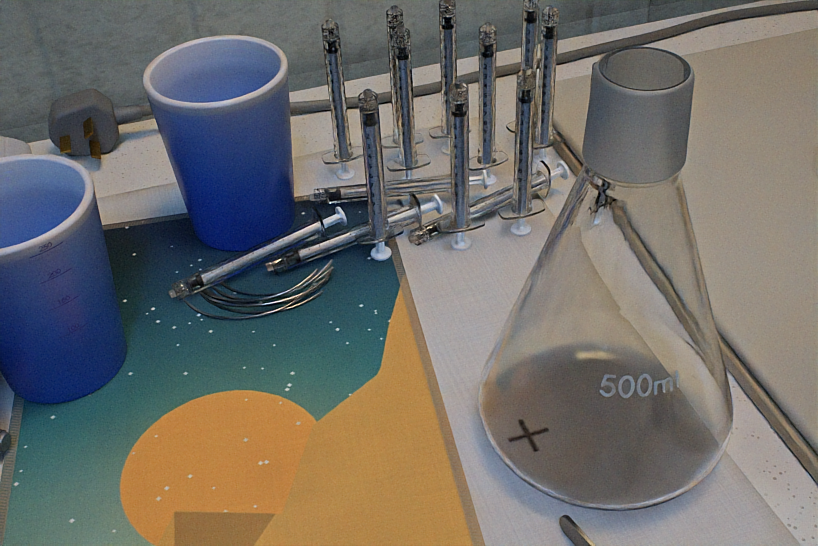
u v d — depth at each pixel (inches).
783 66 24.55
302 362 18.15
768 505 15.37
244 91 20.85
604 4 28.24
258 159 19.26
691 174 21.25
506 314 18.96
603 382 13.89
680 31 27.23
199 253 20.76
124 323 19.20
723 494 15.56
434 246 20.66
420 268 20.13
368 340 18.51
